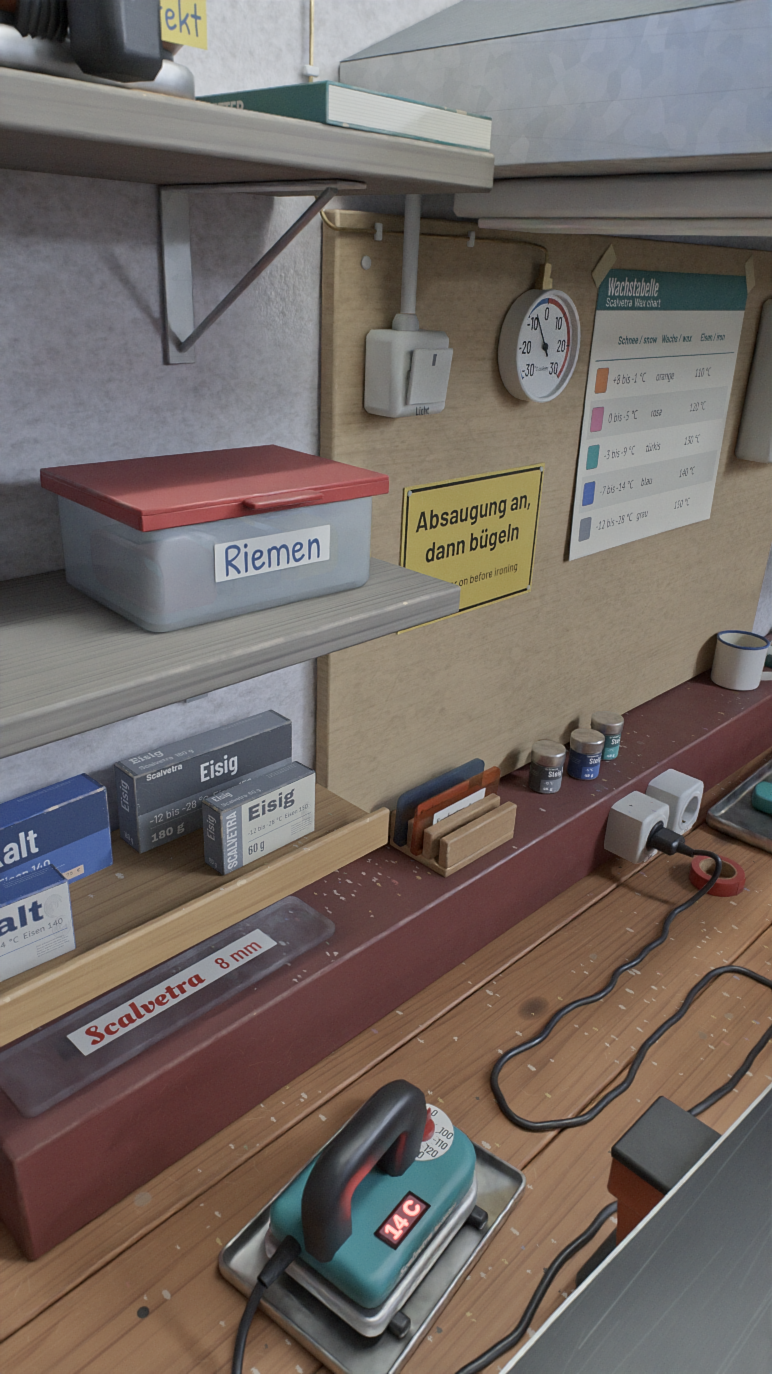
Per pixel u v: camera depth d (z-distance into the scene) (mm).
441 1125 719
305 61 657
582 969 978
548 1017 913
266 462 628
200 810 748
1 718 436
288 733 789
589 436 1012
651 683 1323
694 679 1428
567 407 971
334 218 695
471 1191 706
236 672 526
